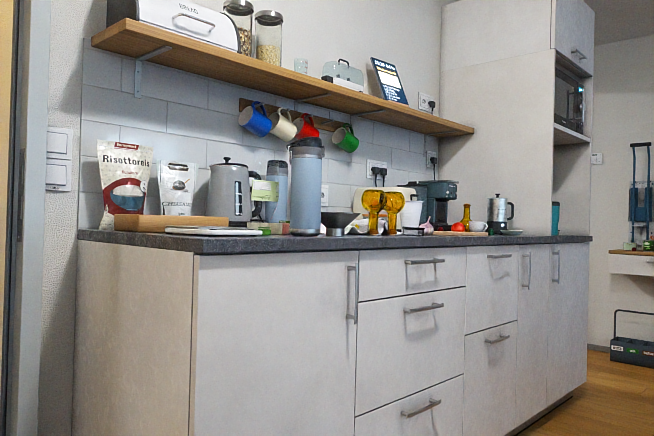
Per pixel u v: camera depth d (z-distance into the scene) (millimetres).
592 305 4021
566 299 2580
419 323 1604
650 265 3500
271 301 1159
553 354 2458
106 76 1490
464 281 1810
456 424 1783
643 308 3783
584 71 2763
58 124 1404
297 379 1222
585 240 2740
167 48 1438
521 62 2519
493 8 2627
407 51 2612
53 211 1398
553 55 2415
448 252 1727
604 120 3995
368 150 2379
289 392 1204
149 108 1589
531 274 2249
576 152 2884
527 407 2236
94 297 1352
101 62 1479
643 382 3192
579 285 2724
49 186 1381
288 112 1938
